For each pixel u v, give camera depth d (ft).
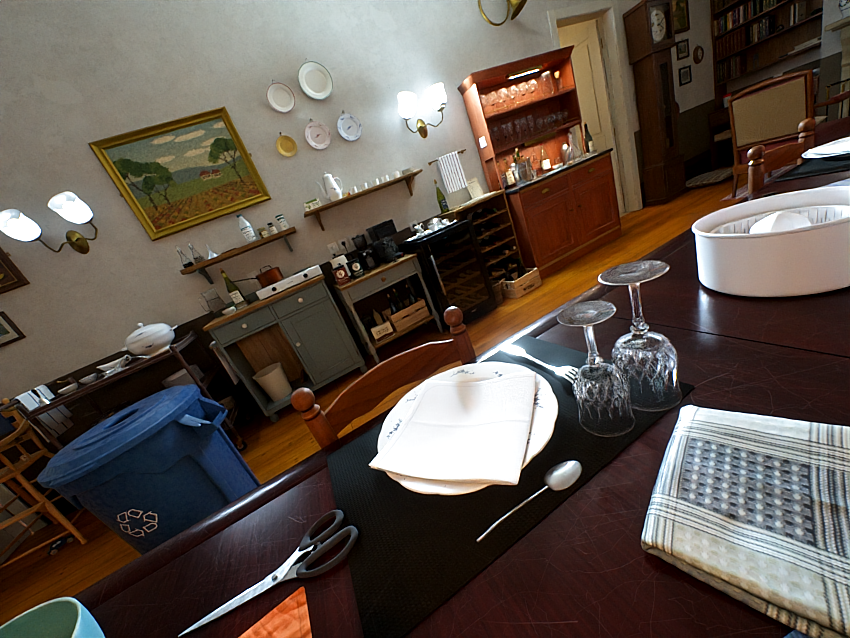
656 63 11.261
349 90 8.302
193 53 6.936
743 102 9.091
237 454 5.133
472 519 1.068
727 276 1.616
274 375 7.930
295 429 7.265
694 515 0.790
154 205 7.172
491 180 10.179
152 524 3.992
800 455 0.814
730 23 12.688
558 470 1.083
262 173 7.904
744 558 0.687
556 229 9.992
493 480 1.055
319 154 8.323
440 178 9.762
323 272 8.948
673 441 0.988
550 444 1.227
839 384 1.013
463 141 9.820
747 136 9.442
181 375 6.778
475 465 1.149
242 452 7.210
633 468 1.027
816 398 1.001
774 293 1.486
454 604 0.869
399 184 9.304
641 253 9.044
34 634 0.906
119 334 7.399
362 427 1.841
